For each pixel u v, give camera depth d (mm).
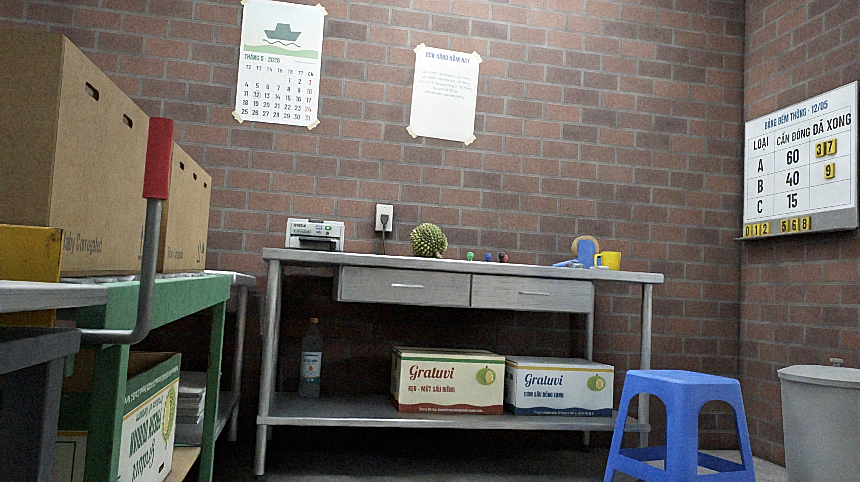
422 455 2736
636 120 3208
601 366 2588
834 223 2681
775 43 3125
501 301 2405
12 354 513
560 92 3143
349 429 2849
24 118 713
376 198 2941
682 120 3255
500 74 3092
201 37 2845
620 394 3094
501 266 2383
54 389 635
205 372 2529
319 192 2895
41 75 718
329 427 2833
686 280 3199
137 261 1113
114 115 929
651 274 2492
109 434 781
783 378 2347
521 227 3059
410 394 2442
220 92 2844
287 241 2501
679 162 3236
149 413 1241
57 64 722
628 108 3204
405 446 2881
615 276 2464
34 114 715
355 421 2271
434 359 2466
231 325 2786
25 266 699
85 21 2760
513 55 3111
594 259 2741
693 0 3313
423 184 2985
